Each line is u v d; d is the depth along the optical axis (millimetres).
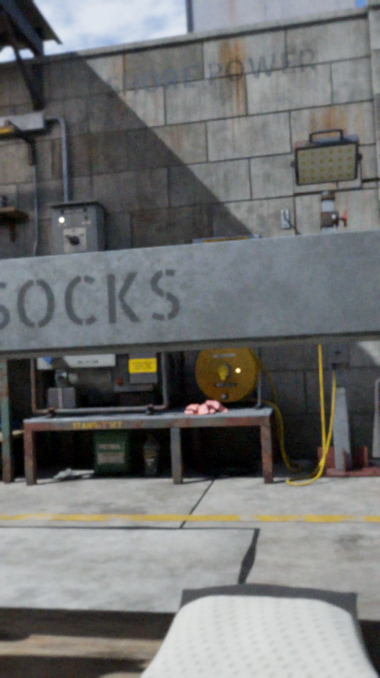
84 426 2698
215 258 580
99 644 763
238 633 642
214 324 578
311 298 561
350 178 2826
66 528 1986
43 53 3476
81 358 2748
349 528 1842
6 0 3051
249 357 2800
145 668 699
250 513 2072
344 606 711
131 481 2725
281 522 1942
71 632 801
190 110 3253
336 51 3115
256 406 2722
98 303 602
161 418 2631
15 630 816
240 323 573
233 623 659
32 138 3427
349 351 3049
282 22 3161
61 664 717
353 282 555
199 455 3087
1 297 622
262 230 3155
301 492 2353
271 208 3150
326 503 2163
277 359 3117
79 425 2703
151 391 2830
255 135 3179
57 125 3400
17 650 758
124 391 2834
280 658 606
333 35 3121
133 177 3303
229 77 3217
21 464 3351
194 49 3262
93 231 3198
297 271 565
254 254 573
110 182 3328
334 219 2726
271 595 714
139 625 813
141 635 783
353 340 716
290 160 3140
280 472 2775
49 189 3397
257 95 3186
